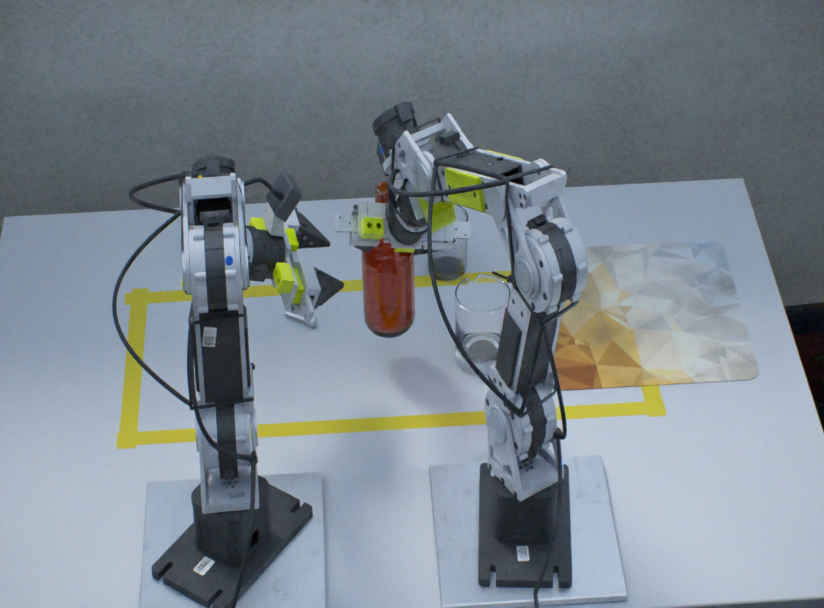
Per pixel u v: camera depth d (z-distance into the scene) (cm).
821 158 367.0
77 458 288.5
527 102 351.1
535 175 254.1
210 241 247.9
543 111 352.5
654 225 330.2
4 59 335.8
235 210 254.3
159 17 334.7
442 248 289.1
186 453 289.0
